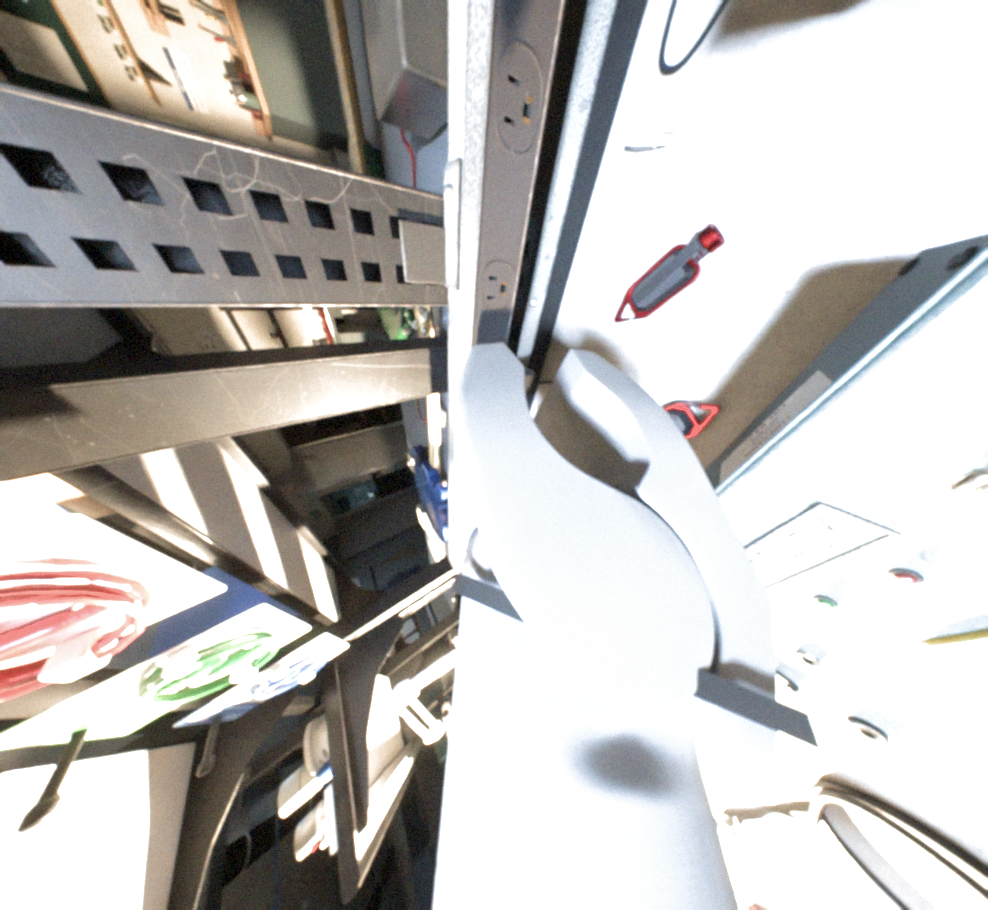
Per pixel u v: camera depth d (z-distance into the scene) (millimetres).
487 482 56
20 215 94
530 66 118
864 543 96
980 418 70
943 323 68
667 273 159
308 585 615
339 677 553
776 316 139
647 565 50
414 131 321
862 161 106
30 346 211
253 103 1648
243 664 296
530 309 254
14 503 266
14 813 237
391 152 461
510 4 103
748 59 122
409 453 1262
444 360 318
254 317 2580
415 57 226
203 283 128
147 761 348
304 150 2124
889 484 86
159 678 239
